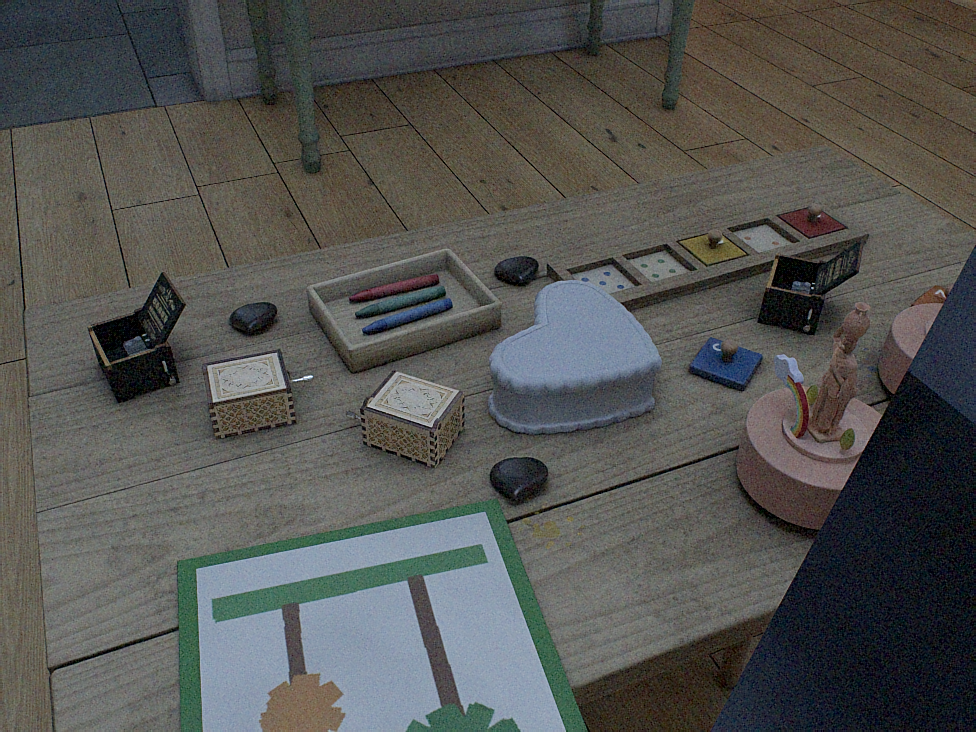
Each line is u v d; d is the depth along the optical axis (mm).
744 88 2597
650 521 673
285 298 890
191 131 2341
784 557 648
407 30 2599
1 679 1125
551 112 2454
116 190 2094
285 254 1890
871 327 863
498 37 2712
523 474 688
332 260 944
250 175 2158
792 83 2628
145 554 644
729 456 726
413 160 2227
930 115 2464
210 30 2376
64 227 1964
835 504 393
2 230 1952
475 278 870
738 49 2836
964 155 2278
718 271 911
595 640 593
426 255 901
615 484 702
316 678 566
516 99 2520
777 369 671
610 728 1083
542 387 713
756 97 2548
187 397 775
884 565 372
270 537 657
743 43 2879
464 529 660
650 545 655
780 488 648
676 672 1142
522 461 702
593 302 796
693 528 668
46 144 2274
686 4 2297
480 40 2695
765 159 1134
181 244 1915
